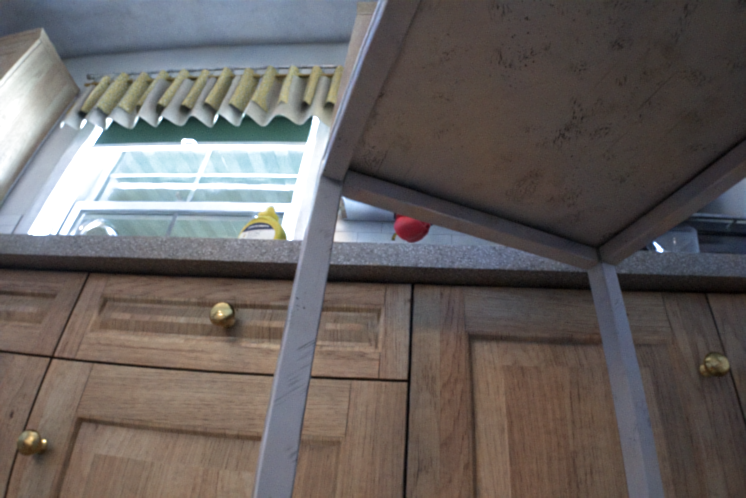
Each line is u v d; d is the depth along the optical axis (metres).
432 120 0.378
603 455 0.479
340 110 0.374
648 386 0.523
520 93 0.350
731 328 0.562
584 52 0.315
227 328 0.575
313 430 0.499
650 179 0.424
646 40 0.301
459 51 0.321
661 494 0.379
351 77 0.346
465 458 0.480
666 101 0.345
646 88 0.336
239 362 0.546
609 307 0.484
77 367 0.539
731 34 0.288
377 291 0.601
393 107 0.368
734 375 0.525
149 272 0.622
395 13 0.276
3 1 1.739
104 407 0.511
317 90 1.641
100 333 0.571
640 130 0.373
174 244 0.601
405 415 0.508
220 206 1.555
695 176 0.416
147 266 0.607
